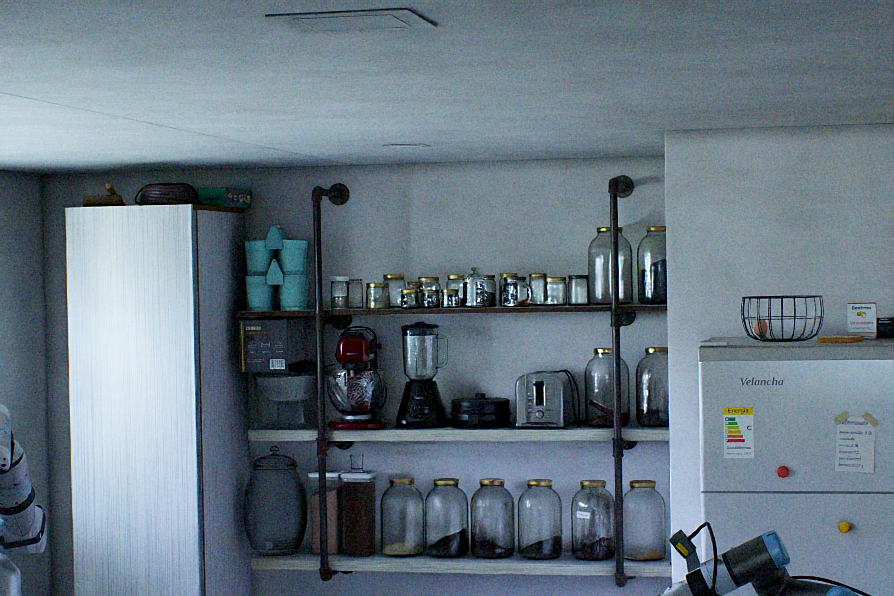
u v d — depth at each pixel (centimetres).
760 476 474.3
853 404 469.5
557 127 521.8
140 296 644.9
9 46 311.7
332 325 697.1
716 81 396.4
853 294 533.5
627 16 288.7
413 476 692.6
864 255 532.6
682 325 543.0
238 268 693.0
